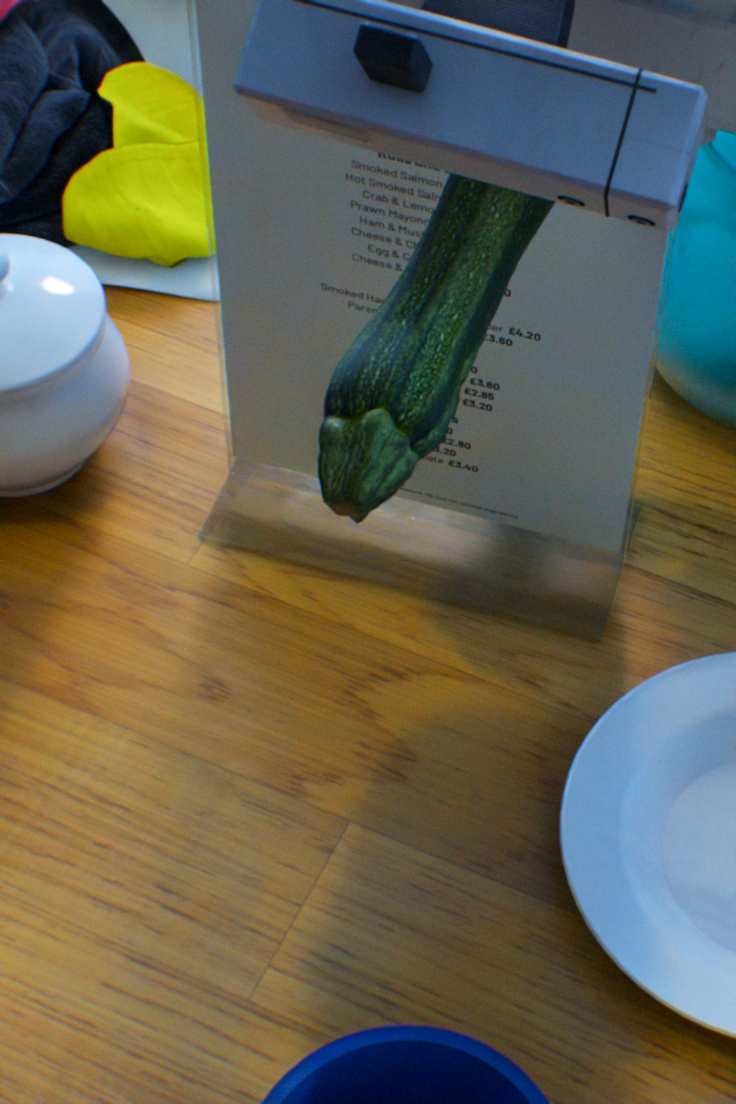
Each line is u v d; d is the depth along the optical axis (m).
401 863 0.634
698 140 0.386
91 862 0.627
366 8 0.379
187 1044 0.590
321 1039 0.594
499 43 0.377
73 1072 0.582
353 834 0.640
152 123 0.831
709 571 0.720
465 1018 0.601
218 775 0.651
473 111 0.377
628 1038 0.601
